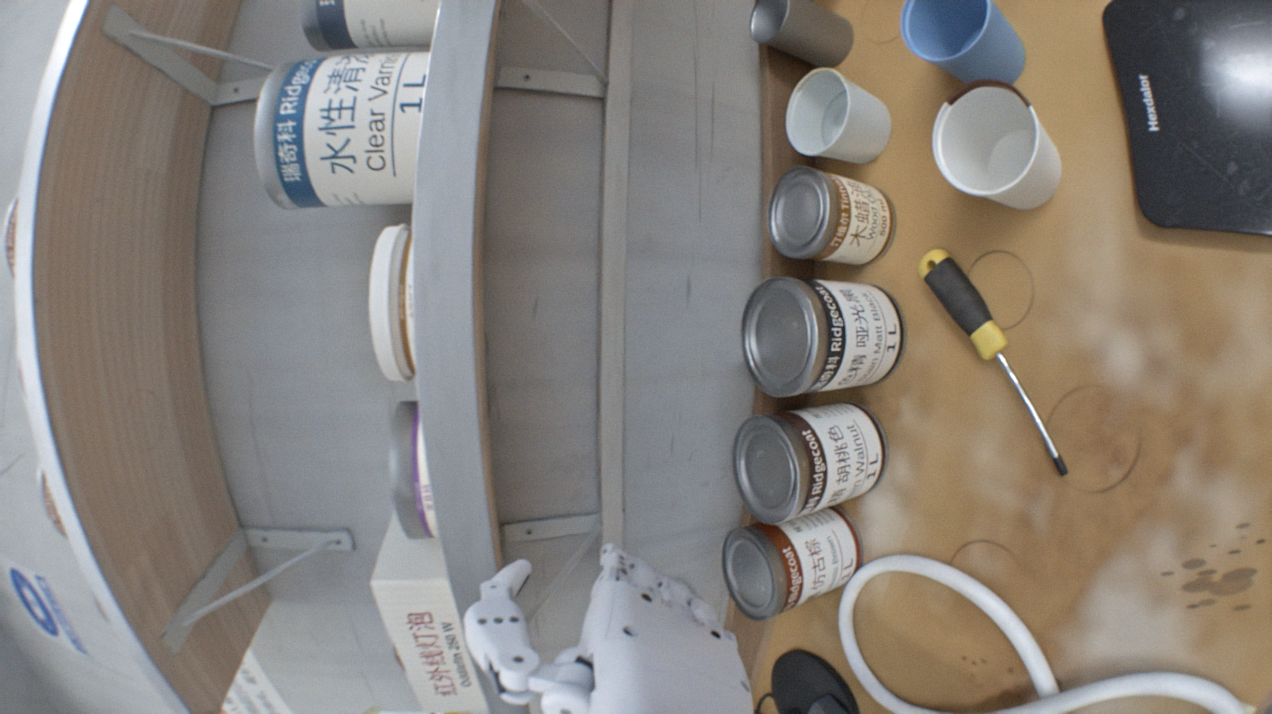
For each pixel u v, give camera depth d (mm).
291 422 317
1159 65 85
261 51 243
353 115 179
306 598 333
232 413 290
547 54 355
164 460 195
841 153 354
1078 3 129
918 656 294
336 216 311
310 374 321
